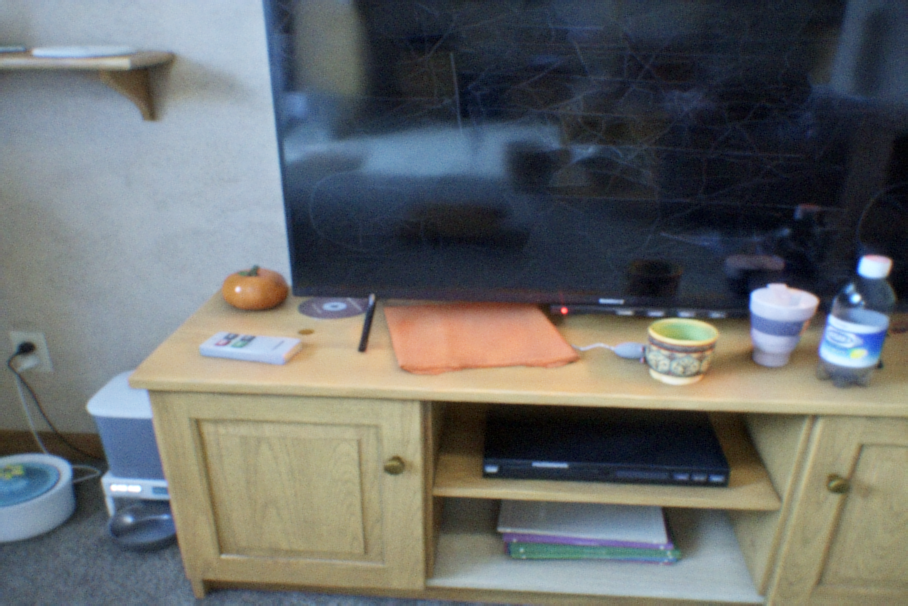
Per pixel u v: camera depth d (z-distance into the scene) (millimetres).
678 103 1152
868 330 1109
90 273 1660
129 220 1594
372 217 1273
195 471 1294
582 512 1506
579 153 1198
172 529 1652
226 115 1475
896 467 1189
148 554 1582
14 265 1664
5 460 1726
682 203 1224
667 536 1454
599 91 1152
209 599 1466
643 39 1113
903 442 1165
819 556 1283
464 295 1329
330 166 1237
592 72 1139
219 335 1295
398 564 1361
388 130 1202
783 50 1106
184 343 1311
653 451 1328
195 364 1238
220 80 1445
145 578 1518
